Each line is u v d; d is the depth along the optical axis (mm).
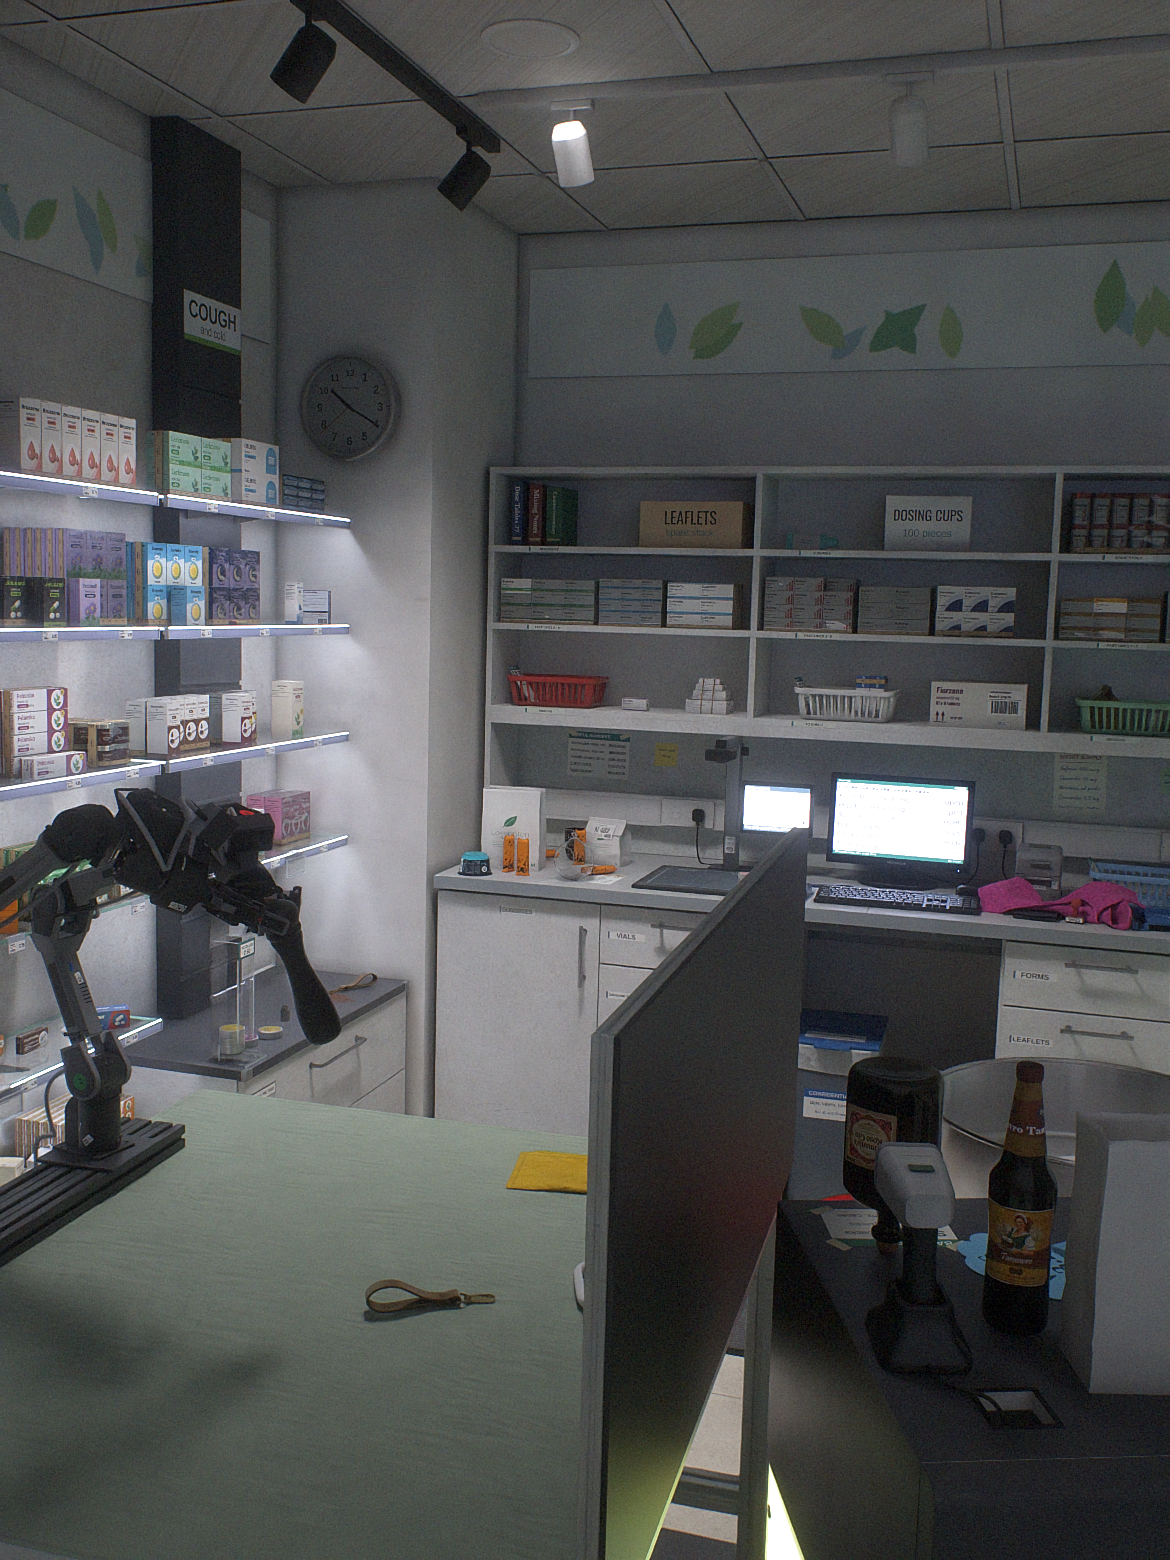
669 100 3440
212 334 3833
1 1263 2030
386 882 4382
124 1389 1730
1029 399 4323
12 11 3018
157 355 3724
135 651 3742
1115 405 4254
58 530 3168
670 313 4614
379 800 4361
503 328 4658
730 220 4495
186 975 3923
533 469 4523
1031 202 4208
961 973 4535
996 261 4306
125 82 3418
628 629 4483
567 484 4762
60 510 3430
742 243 4530
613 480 4711
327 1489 1546
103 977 3697
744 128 3620
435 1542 1464
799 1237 1712
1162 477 4123
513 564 4761
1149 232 4180
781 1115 2292
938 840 4300
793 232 4480
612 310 4669
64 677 3480
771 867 2038
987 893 4048
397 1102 4364
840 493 4501
